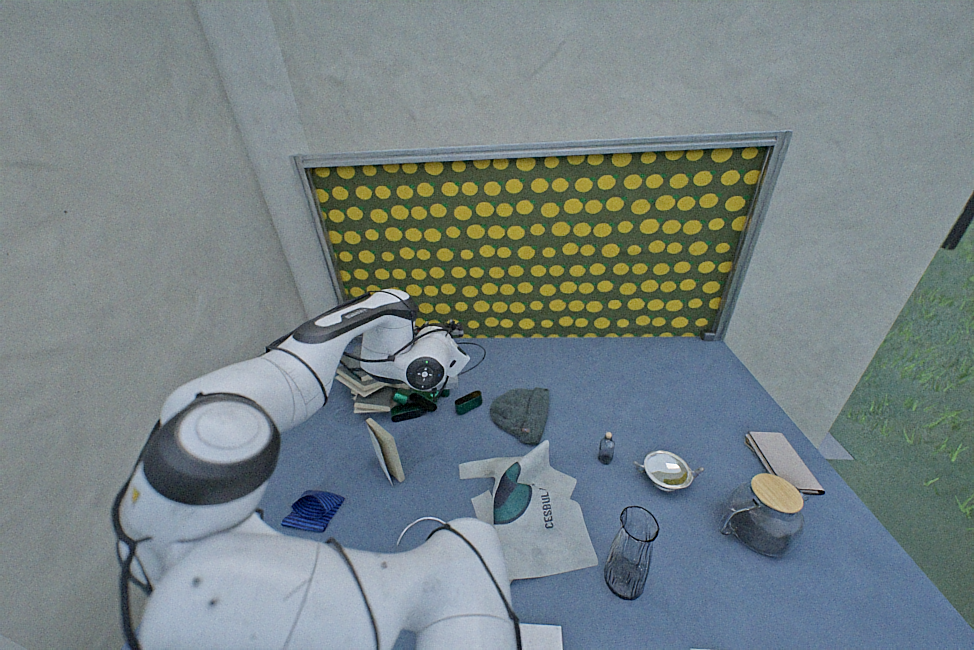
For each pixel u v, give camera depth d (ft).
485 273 4.662
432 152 3.843
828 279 4.515
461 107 3.877
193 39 3.598
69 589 2.623
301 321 5.303
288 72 3.840
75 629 2.657
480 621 1.231
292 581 1.017
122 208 2.968
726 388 4.031
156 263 3.238
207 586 0.934
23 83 2.387
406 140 4.087
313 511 2.981
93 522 2.768
